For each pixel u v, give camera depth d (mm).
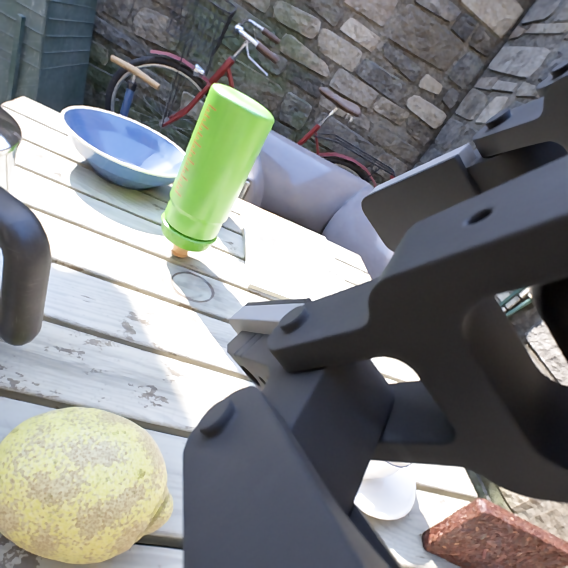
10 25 1748
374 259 1274
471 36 2348
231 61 1947
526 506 1194
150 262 449
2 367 269
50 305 331
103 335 340
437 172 91
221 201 423
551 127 65
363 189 1588
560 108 61
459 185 89
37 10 1725
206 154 391
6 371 269
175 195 425
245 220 667
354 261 808
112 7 2227
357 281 730
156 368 336
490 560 324
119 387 303
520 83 2065
